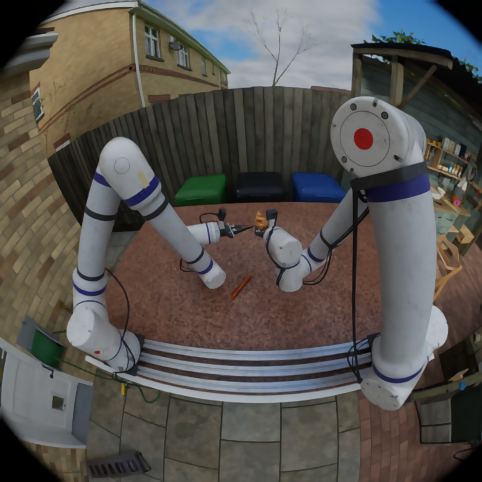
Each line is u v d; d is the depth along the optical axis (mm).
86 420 643
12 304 412
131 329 710
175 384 545
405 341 237
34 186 641
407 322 228
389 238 223
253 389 514
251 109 1516
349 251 1020
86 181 1993
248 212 1357
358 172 213
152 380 545
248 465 642
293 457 674
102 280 543
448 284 1534
